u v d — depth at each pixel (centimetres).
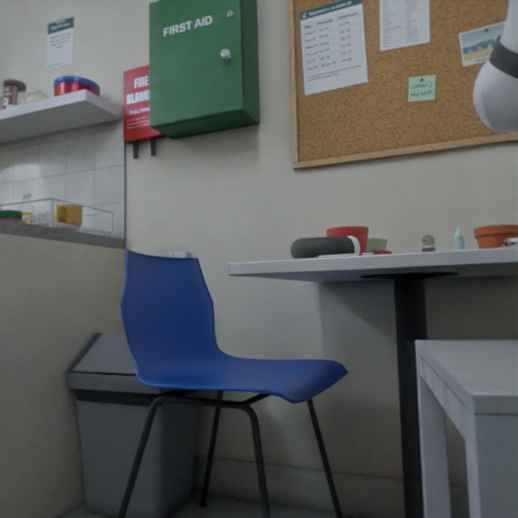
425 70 143.3
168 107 161.4
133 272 124.6
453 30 141.0
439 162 140.8
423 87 143.1
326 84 154.9
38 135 202.6
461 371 44.8
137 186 182.5
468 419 36.6
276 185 160.3
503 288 132.0
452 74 140.2
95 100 172.8
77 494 153.1
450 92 140.1
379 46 149.2
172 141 177.8
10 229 135.3
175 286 142.2
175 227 174.6
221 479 158.8
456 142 137.7
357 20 152.5
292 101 158.4
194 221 171.6
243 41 154.5
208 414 164.0
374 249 125.7
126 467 142.4
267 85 164.3
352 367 146.3
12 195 206.9
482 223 135.2
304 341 152.7
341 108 152.5
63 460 148.5
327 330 150.1
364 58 150.7
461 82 139.1
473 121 137.1
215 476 159.7
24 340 137.6
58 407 147.8
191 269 149.5
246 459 157.5
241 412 159.3
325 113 154.5
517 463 34.2
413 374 105.8
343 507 142.9
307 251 98.1
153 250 177.6
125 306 118.2
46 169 200.3
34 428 139.1
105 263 171.4
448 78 140.6
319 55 156.6
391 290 143.5
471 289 135.0
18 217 143.0
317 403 149.7
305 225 155.4
